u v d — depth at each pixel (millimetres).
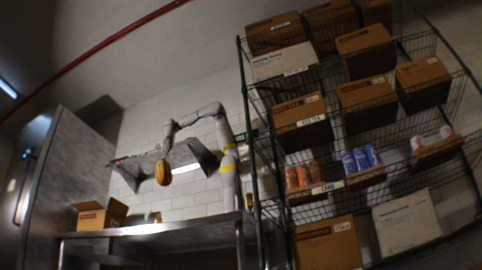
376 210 978
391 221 920
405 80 1181
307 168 1212
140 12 2036
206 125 2285
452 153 952
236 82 2422
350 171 1113
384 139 1569
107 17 2028
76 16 1964
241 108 2226
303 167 1209
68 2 1839
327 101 1915
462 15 1723
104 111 2972
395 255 772
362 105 1239
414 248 811
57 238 1582
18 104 2612
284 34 1801
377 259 1209
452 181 1209
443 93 1141
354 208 1432
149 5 1995
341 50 1446
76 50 2251
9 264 1235
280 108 1438
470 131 1281
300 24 1792
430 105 1218
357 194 1469
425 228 827
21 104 2597
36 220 1515
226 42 2354
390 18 1659
